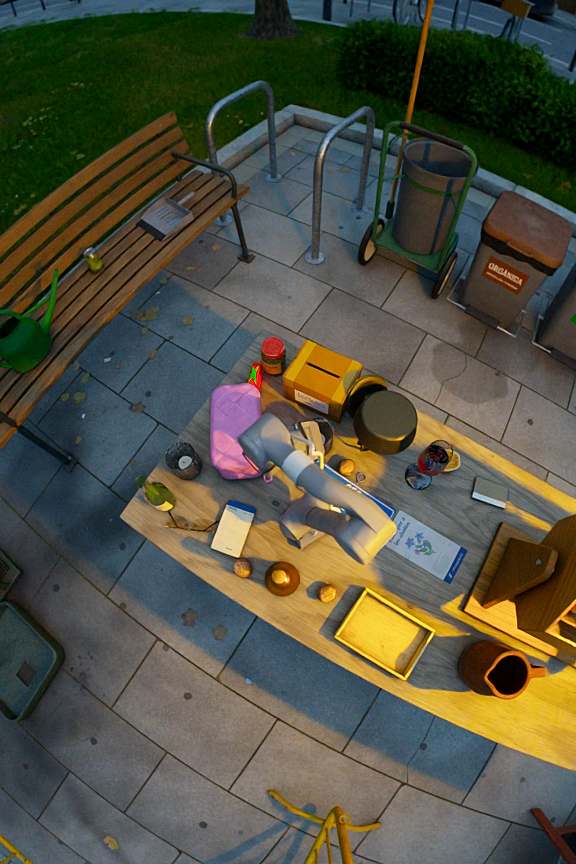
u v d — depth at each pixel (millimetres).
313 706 1436
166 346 2126
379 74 3012
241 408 1005
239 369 1197
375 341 2171
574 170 2913
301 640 895
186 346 2128
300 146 2996
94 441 1885
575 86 2440
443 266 2070
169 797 1229
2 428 1417
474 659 790
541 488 1066
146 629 1540
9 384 1502
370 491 1055
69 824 1104
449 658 879
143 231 1886
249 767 1314
